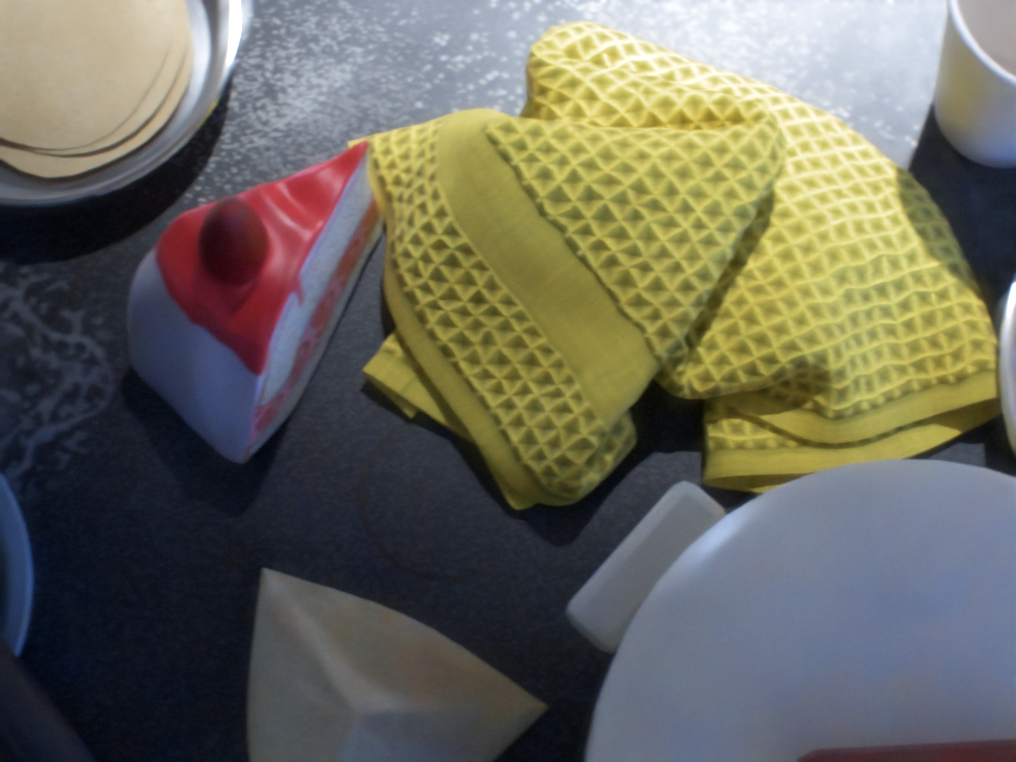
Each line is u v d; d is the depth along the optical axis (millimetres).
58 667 599
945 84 623
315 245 578
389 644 585
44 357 633
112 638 602
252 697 582
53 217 650
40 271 644
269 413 598
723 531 517
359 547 611
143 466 621
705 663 497
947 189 652
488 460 612
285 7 677
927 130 659
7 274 643
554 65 617
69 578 608
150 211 651
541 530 613
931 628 495
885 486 515
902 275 617
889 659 492
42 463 621
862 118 661
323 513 615
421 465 620
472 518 614
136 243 647
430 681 575
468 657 590
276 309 568
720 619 501
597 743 500
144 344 606
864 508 512
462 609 605
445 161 609
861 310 611
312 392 629
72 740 496
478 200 598
